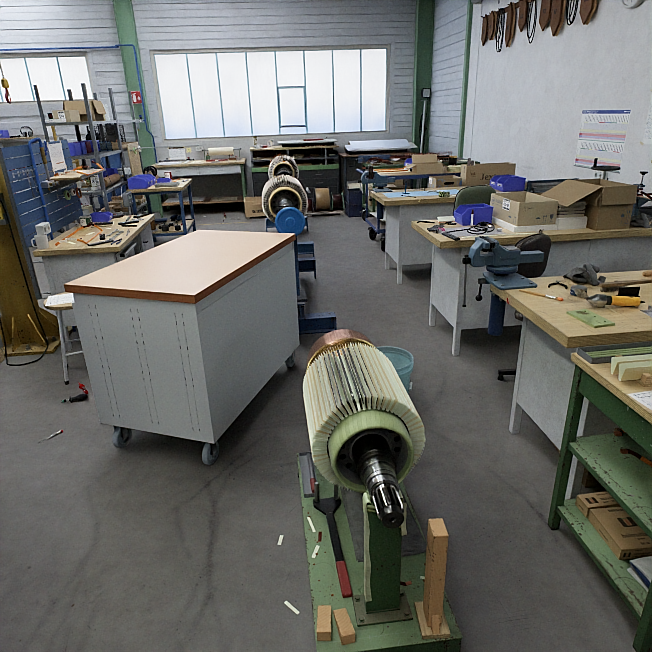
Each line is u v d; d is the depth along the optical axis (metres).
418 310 4.485
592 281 2.376
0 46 8.564
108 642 1.728
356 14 8.968
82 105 5.704
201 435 2.479
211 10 8.700
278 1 8.759
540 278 2.500
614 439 1.956
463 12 7.683
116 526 2.221
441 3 8.558
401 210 4.891
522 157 6.238
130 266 2.622
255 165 9.494
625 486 1.715
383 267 5.751
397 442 1.701
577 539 1.937
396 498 1.435
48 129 9.113
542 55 5.635
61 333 3.351
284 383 3.350
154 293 2.229
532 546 2.044
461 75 7.935
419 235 5.009
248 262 2.625
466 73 7.644
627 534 1.855
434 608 1.576
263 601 1.854
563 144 5.363
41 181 3.928
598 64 4.718
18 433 2.914
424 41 9.160
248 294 2.681
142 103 8.882
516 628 1.725
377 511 1.424
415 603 1.689
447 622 1.642
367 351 1.975
